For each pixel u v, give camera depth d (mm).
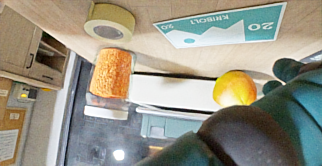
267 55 223
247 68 289
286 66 78
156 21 182
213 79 398
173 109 456
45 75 1472
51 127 1668
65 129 1705
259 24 155
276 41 182
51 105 1719
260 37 178
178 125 831
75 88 1786
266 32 166
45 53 1638
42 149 1631
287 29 156
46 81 1492
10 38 1098
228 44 211
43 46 1469
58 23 205
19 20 1148
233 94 273
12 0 161
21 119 1596
